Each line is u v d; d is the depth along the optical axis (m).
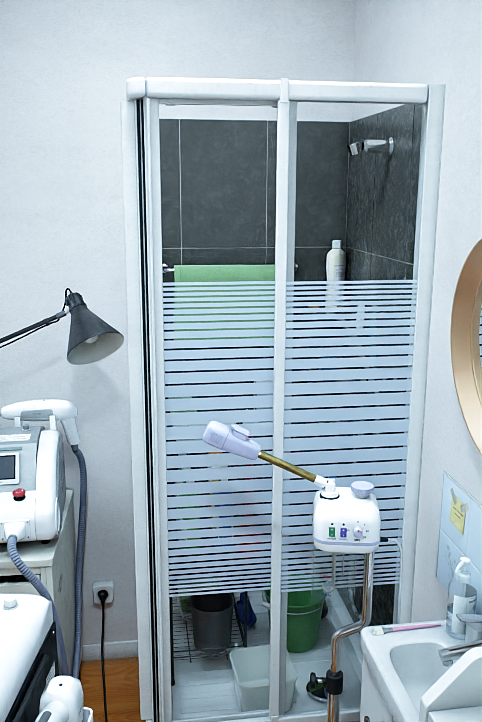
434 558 1.879
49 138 2.348
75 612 2.540
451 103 1.700
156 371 1.808
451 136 1.705
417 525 1.989
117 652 2.798
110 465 2.630
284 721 2.077
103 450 2.614
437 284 1.810
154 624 1.990
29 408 2.324
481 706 1.012
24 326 2.473
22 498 2.089
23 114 2.320
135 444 1.872
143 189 1.707
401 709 1.387
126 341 2.535
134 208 1.737
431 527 1.893
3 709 1.003
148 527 1.916
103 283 2.478
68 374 2.532
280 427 1.871
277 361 1.829
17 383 2.514
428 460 1.899
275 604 1.987
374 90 1.710
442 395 1.799
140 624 1.991
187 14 2.323
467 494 1.669
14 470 2.130
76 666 2.433
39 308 2.466
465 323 1.580
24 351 2.492
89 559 2.702
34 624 1.164
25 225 2.398
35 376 2.517
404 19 1.974
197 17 2.329
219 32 2.349
